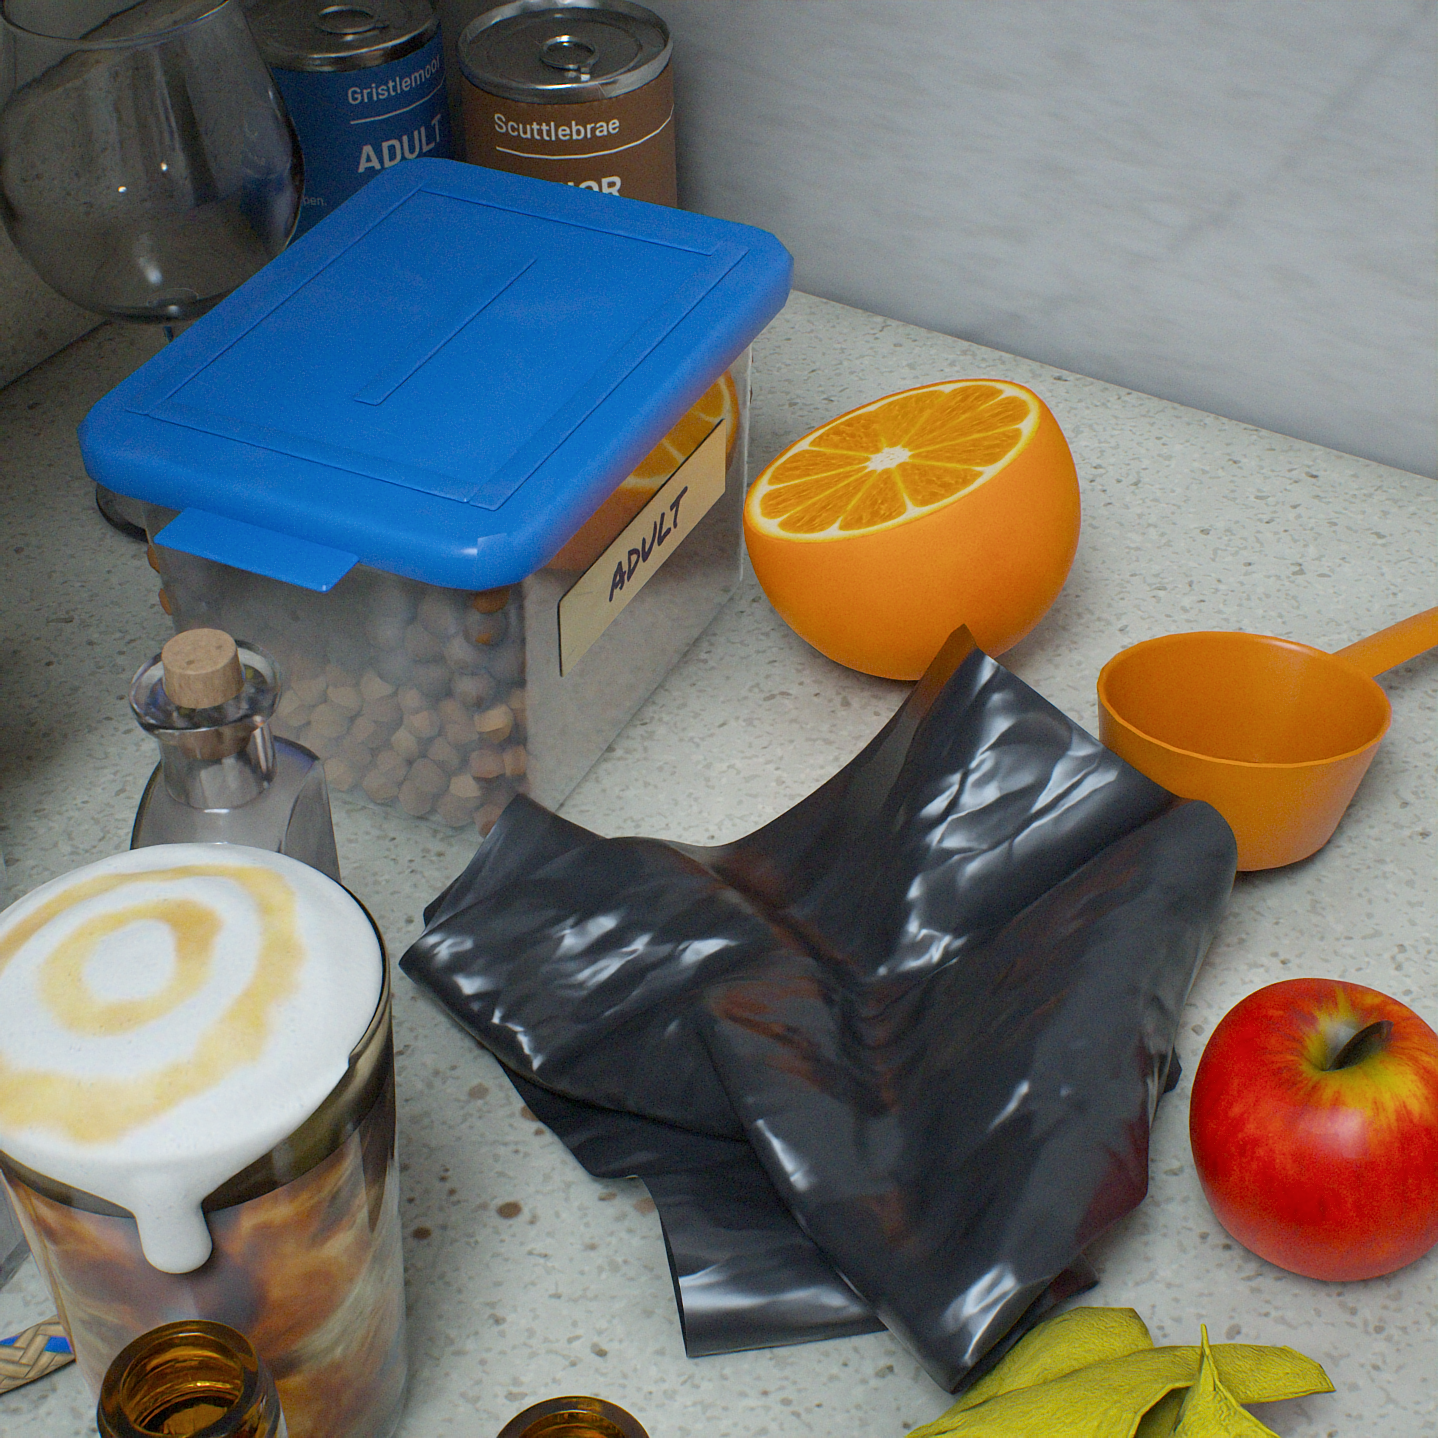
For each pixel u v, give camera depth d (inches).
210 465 26.91
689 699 31.27
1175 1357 22.17
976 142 35.77
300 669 28.56
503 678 27.47
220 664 22.84
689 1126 25.48
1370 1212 22.97
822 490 30.34
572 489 26.56
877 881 27.74
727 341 28.89
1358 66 32.08
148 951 19.79
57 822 29.84
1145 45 33.53
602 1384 23.67
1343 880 28.54
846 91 36.49
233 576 28.10
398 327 28.95
